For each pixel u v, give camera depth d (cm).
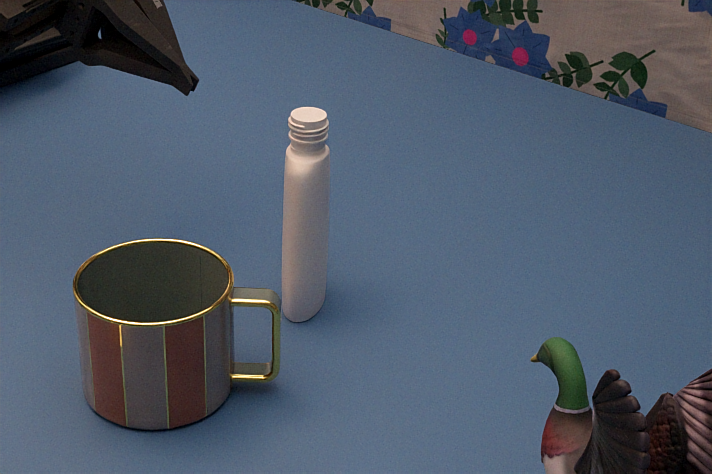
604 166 94.1
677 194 90.5
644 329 74.3
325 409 65.9
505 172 92.4
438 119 100.5
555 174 92.5
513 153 95.4
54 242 80.1
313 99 102.9
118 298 67.8
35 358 68.8
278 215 84.8
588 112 103.2
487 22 110.8
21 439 62.5
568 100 105.3
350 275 78.2
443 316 74.5
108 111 98.8
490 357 70.9
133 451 62.1
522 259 81.0
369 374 68.9
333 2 121.8
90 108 99.2
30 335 70.7
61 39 101.5
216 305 61.5
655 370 70.5
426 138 97.1
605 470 43.7
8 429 63.2
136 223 82.9
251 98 102.5
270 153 93.4
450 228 84.3
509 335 73.0
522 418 66.0
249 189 88.0
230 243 81.1
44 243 80.0
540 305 76.1
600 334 73.6
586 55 105.5
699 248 83.4
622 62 103.5
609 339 73.1
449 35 114.1
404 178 90.7
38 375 67.4
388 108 102.0
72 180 88.0
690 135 100.0
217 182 88.7
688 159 95.9
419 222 84.8
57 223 82.4
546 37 107.3
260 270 78.2
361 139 96.4
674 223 86.5
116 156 91.7
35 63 104.0
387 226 84.1
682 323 75.1
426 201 87.6
